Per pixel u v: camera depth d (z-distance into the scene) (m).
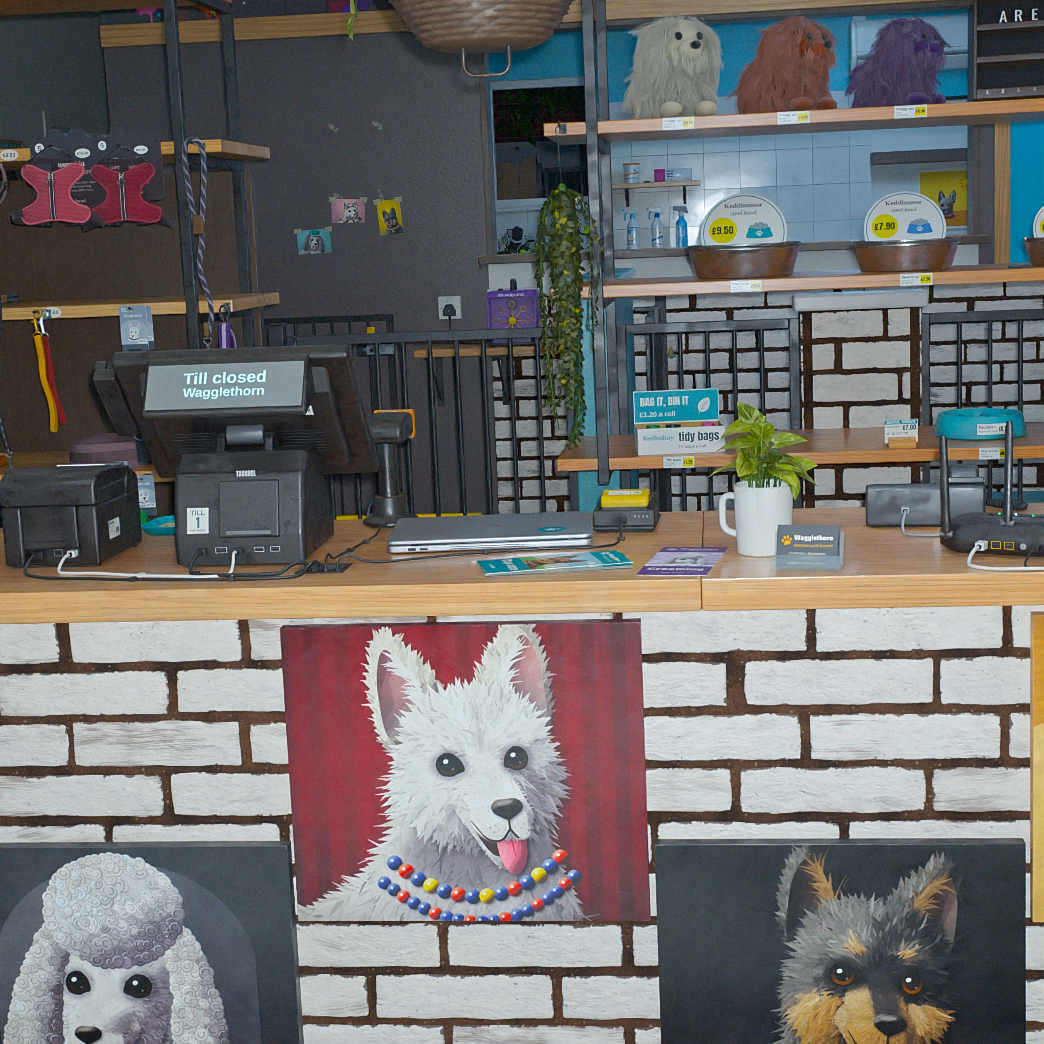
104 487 2.678
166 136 6.718
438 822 2.492
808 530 2.421
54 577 2.568
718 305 6.575
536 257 3.849
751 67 3.997
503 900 2.501
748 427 2.524
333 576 2.509
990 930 2.434
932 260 3.944
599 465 3.956
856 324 4.368
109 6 4.306
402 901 2.517
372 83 6.604
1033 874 2.415
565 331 3.844
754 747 2.451
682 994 2.496
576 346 3.849
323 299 6.758
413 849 2.502
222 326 3.982
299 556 2.604
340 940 2.562
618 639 2.421
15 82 8.569
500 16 2.326
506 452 6.750
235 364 2.562
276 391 2.538
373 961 2.562
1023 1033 2.453
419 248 6.687
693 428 3.988
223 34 4.352
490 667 2.446
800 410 4.480
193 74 6.669
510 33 2.349
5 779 2.576
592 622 2.424
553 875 2.487
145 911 2.561
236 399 2.539
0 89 8.387
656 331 4.475
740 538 2.534
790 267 4.017
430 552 2.666
